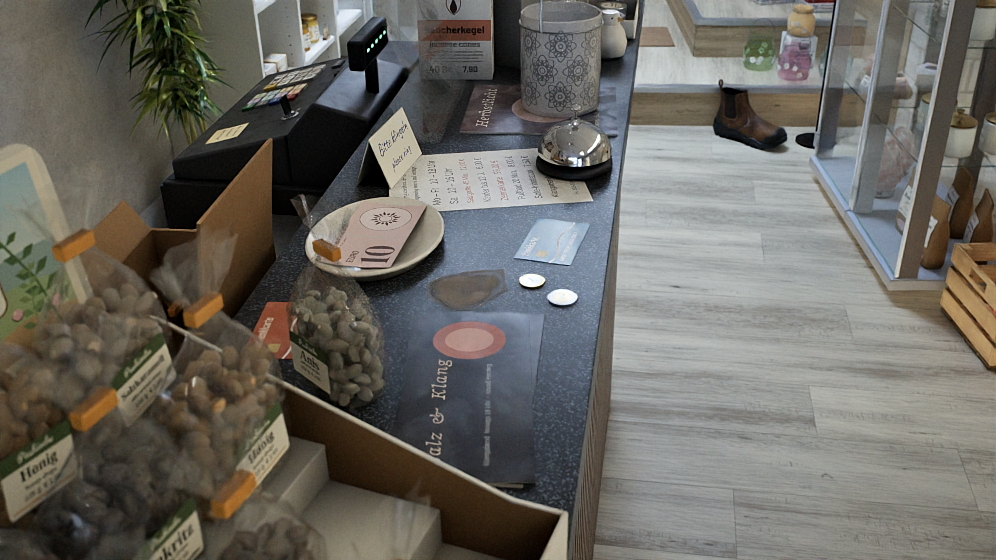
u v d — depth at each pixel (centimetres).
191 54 271.8
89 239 53.2
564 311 84.2
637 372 249.9
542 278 88.7
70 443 51.1
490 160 112.1
